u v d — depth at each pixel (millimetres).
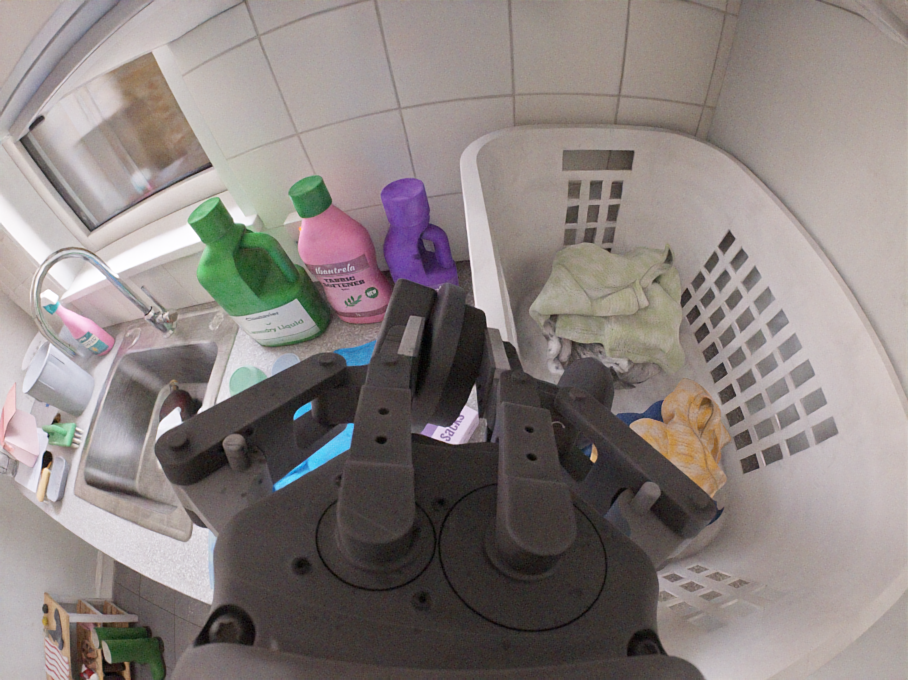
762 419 289
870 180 138
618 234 485
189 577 333
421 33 292
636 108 365
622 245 501
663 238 462
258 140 382
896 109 79
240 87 310
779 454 303
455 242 584
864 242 163
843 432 174
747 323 378
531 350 495
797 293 241
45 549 613
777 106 227
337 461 62
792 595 119
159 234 551
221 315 633
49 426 422
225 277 403
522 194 432
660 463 72
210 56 262
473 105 376
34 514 629
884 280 145
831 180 188
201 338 604
